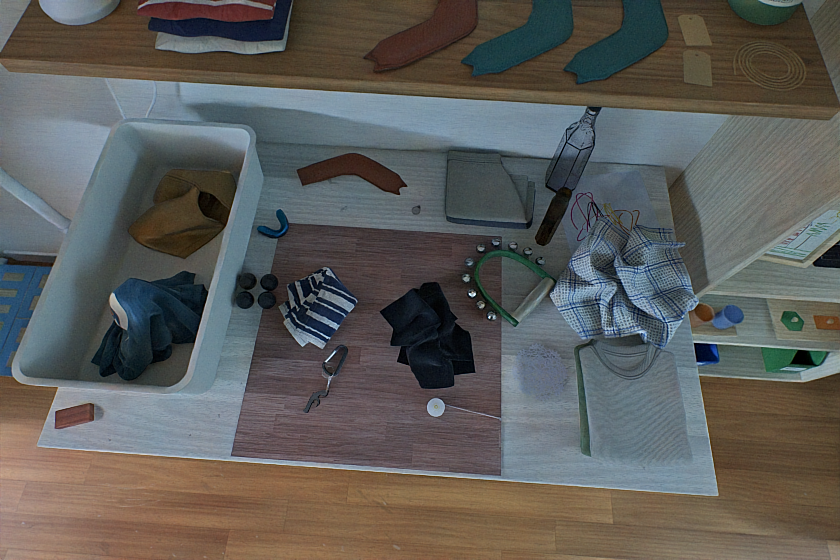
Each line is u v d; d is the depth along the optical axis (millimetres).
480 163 1059
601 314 933
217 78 614
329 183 1064
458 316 939
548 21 642
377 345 913
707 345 1631
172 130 976
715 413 1653
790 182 765
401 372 893
